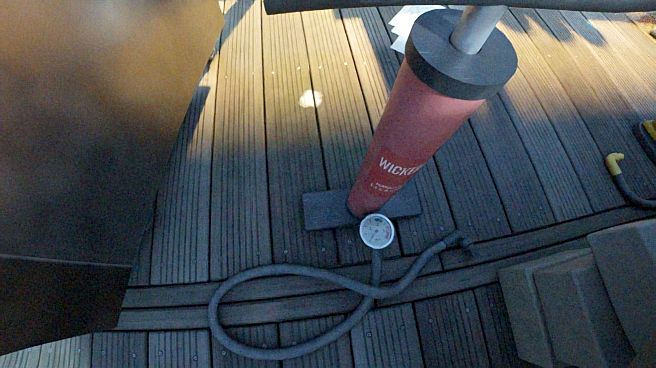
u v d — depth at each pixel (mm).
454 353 448
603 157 620
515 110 681
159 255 531
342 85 716
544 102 694
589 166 606
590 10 119
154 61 434
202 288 506
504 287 480
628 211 550
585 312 307
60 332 277
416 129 200
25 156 234
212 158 641
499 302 483
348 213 545
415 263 505
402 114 200
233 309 489
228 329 475
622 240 291
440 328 468
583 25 867
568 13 896
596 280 322
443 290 498
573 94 710
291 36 802
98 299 346
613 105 695
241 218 565
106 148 352
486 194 580
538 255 518
